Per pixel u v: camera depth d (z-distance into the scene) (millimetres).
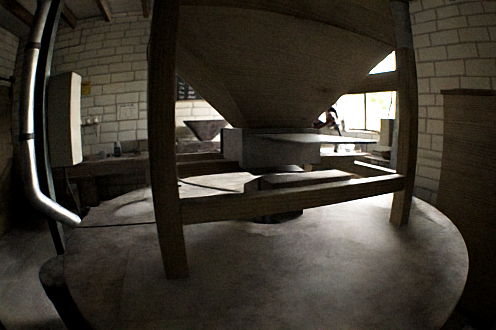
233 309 334
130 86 2889
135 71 2871
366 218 670
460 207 658
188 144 2698
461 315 540
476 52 1134
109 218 668
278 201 449
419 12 1558
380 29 501
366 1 473
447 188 718
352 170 788
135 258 463
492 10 765
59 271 522
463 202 645
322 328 285
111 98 2828
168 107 350
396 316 279
